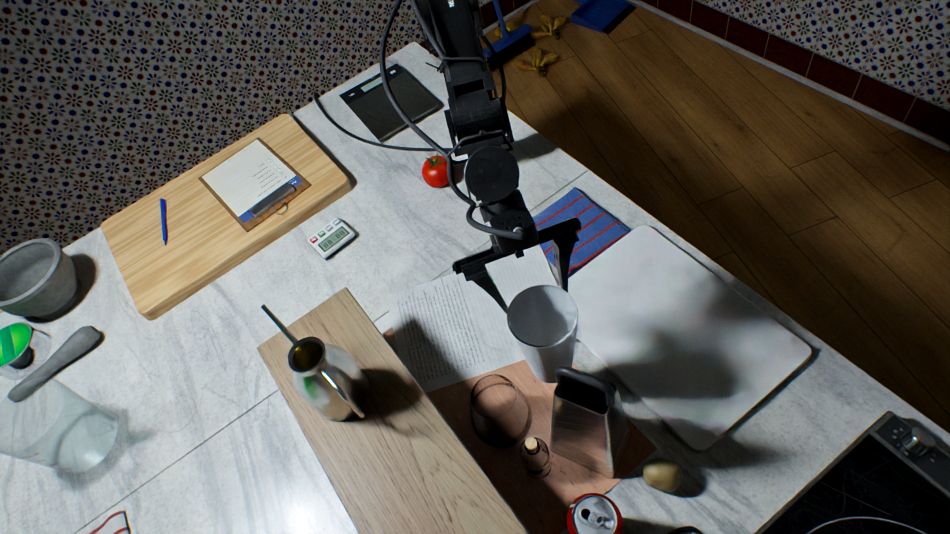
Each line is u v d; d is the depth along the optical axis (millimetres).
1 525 967
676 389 874
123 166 2399
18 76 2014
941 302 1801
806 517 702
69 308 1220
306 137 1349
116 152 2350
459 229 1146
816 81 2392
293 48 2518
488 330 1002
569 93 2664
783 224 2062
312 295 1120
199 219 1258
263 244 1208
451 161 715
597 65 2739
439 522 711
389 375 838
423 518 717
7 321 1232
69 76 2101
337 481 763
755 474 800
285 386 859
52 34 1999
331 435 802
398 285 1096
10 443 1056
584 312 976
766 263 1987
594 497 722
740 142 2311
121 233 1279
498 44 2783
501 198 665
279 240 1220
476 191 664
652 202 2224
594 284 1004
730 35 2609
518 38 2815
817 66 2349
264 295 1142
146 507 937
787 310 1878
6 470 1025
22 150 2154
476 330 1006
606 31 2865
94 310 1204
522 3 3094
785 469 796
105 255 1292
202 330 1122
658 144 2386
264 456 949
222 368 1063
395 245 1153
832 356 871
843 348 1776
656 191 2250
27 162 2187
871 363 1736
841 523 692
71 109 2167
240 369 1054
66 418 1064
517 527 691
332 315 917
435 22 791
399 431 787
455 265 757
